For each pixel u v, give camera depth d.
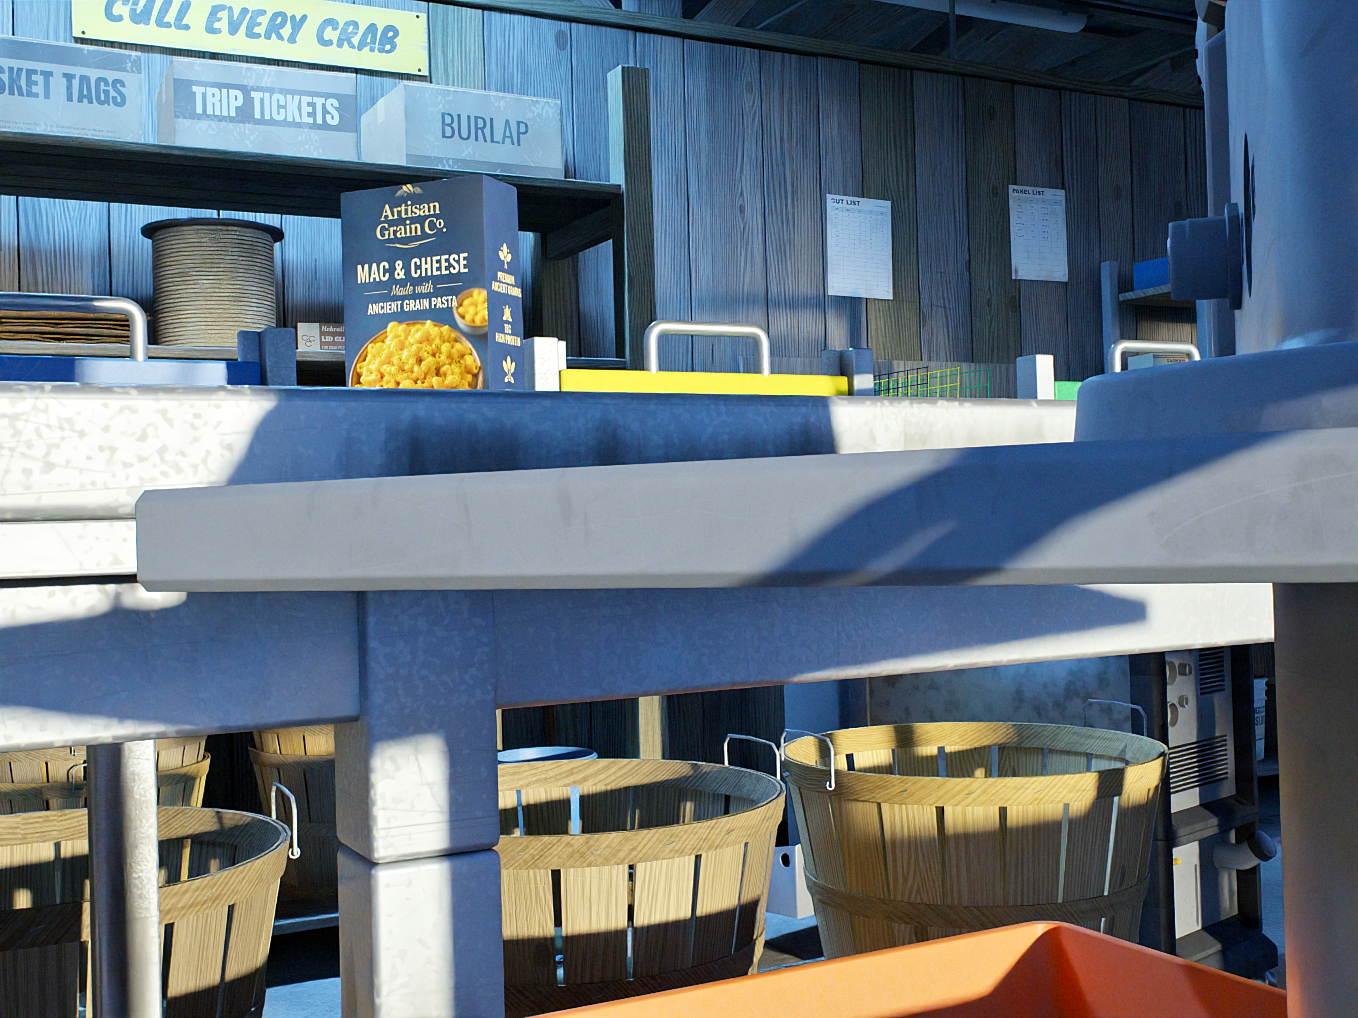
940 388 4.298
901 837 1.636
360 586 0.162
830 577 0.137
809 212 4.169
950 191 4.398
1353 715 0.234
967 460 0.130
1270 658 4.958
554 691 0.468
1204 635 0.597
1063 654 0.564
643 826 1.782
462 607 0.446
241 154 2.905
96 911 0.997
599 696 0.475
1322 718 0.241
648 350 1.270
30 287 3.239
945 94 4.399
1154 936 2.382
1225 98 0.285
